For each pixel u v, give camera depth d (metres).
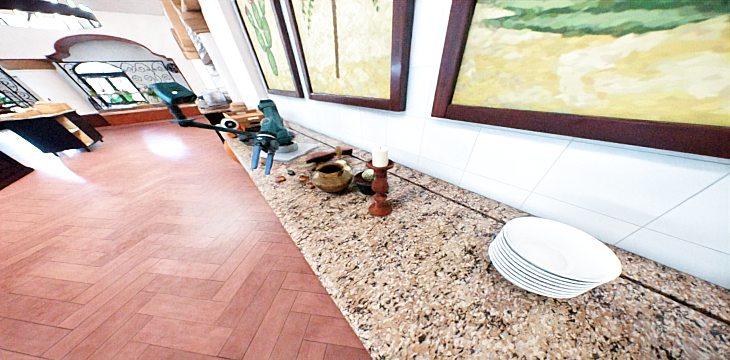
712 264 0.374
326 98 1.104
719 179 0.326
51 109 3.556
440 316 0.355
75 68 7.204
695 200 0.354
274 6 1.052
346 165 0.896
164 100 0.635
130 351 0.955
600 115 0.377
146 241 1.617
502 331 0.330
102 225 1.831
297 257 1.402
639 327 0.326
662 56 0.301
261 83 2.009
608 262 0.309
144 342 0.985
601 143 0.408
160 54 6.250
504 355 0.303
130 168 3.049
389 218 0.597
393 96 0.725
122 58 7.599
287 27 1.126
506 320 0.344
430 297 0.385
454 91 0.564
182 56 6.539
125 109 6.340
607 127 0.366
